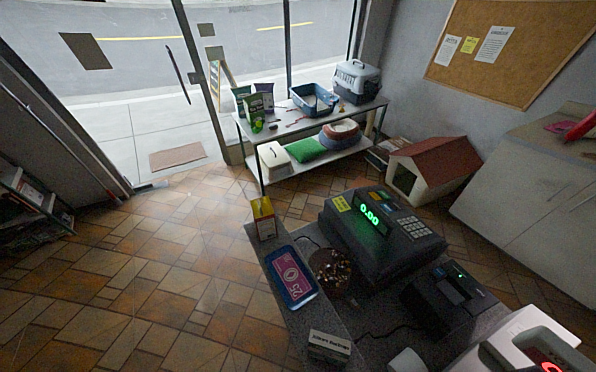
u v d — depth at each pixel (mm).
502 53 1942
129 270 1925
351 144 2761
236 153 2746
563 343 425
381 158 2641
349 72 2329
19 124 1809
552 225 1650
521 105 1941
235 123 2381
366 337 779
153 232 2168
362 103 2391
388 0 2526
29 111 1747
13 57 1662
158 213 2322
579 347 1624
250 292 1777
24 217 1935
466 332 801
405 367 678
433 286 763
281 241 810
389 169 2467
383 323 807
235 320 1652
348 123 2852
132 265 1953
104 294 1809
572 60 1712
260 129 2064
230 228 2186
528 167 1630
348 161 2890
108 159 2220
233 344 1560
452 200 2429
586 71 1685
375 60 2895
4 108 1740
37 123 1837
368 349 759
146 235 2148
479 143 2264
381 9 2543
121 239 2125
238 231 2161
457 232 2159
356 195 874
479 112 2185
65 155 2015
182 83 2051
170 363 1513
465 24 2081
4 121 1776
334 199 944
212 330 1616
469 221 2085
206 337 1591
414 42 2484
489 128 2162
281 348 1540
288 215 2290
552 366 429
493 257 1999
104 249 2063
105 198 2360
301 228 1074
